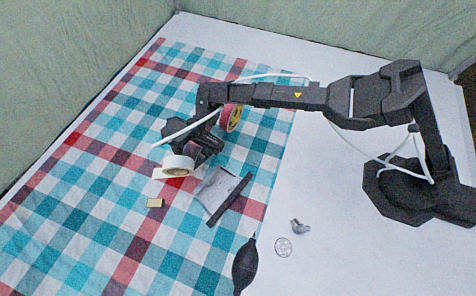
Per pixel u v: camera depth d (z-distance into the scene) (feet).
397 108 0.756
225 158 1.781
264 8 2.448
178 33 2.630
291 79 2.249
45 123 1.750
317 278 1.368
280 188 1.662
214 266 1.392
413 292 1.336
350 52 2.485
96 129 1.911
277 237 1.486
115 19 2.029
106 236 1.474
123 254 1.420
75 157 1.771
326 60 2.411
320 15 2.293
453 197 1.463
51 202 1.586
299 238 1.485
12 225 1.503
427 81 2.262
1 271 1.365
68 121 1.927
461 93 2.194
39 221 1.518
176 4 2.766
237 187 1.527
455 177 1.153
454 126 1.974
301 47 2.521
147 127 1.928
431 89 2.205
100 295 1.308
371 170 1.713
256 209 1.576
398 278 1.373
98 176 1.691
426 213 1.549
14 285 1.329
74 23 1.715
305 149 1.837
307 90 1.020
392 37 2.223
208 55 2.426
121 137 1.872
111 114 1.996
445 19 1.926
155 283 1.342
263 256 1.427
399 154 1.822
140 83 2.198
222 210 1.469
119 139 1.862
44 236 1.470
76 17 1.714
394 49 2.315
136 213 1.553
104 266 1.385
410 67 0.801
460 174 1.737
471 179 1.726
